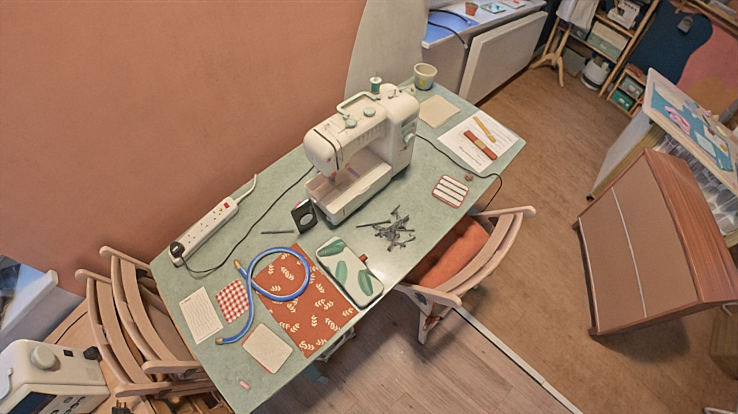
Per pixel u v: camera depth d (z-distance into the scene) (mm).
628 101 2361
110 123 529
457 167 1018
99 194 604
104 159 567
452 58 1607
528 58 2431
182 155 782
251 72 785
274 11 687
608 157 1877
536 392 1233
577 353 1323
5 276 512
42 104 363
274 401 1220
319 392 1260
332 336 731
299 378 1291
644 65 2160
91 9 340
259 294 778
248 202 931
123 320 594
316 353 706
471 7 1458
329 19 845
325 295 785
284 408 1206
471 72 1742
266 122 973
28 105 339
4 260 547
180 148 761
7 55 262
